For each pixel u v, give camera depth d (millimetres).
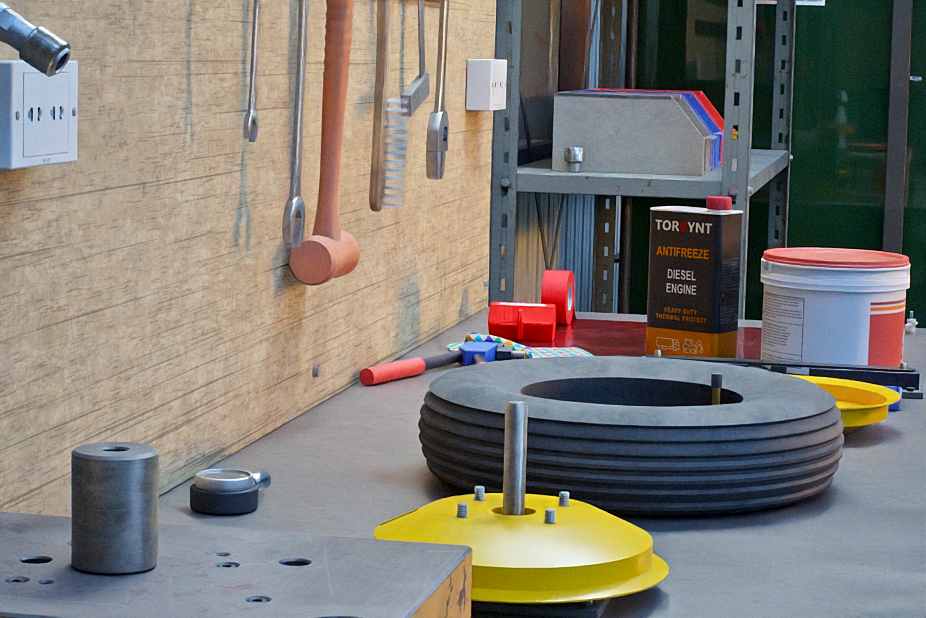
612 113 3495
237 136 2074
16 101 1464
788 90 4511
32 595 958
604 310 4642
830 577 1666
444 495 1941
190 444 1980
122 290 1788
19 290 1578
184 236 1936
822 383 2420
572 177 3417
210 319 2020
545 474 1855
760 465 1859
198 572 1008
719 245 2778
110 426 1776
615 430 1842
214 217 2017
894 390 2525
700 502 1853
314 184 2351
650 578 1561
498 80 3163
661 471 1836
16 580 988
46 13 1601
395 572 1018
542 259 4614
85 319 1710
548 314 2967
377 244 2644
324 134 2258
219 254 2037
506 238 3447
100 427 1753
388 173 2682
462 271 3159
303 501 1901
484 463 1891
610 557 1535
